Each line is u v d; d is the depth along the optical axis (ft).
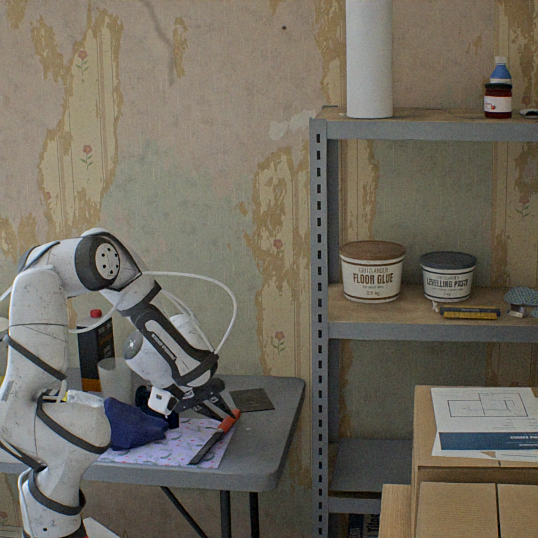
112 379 8.539
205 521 9.326
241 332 8.724
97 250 5.643
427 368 8.547
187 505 9.307
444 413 6.010
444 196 8.111
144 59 8.184
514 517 4.792
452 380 8.541
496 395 6.264
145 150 8.403
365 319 7.330
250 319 8.677
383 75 6.874
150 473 6.906
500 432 5.692
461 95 7.859
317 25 7.885
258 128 8.199
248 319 8.680
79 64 8.282
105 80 8.286
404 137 6.848
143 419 7.588
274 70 8.044
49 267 5.665
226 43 8.042
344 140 8.115
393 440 8.560
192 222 8.515
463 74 7.809
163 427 7.475
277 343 8.700
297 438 8.925
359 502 7.686
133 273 6.180
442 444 5.565
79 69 8.294
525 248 8.120
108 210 8.606
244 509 9.221
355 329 7.293
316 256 7.178
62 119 8.442
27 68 8.362
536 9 7.565
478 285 8.272
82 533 5.594
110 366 8.487
